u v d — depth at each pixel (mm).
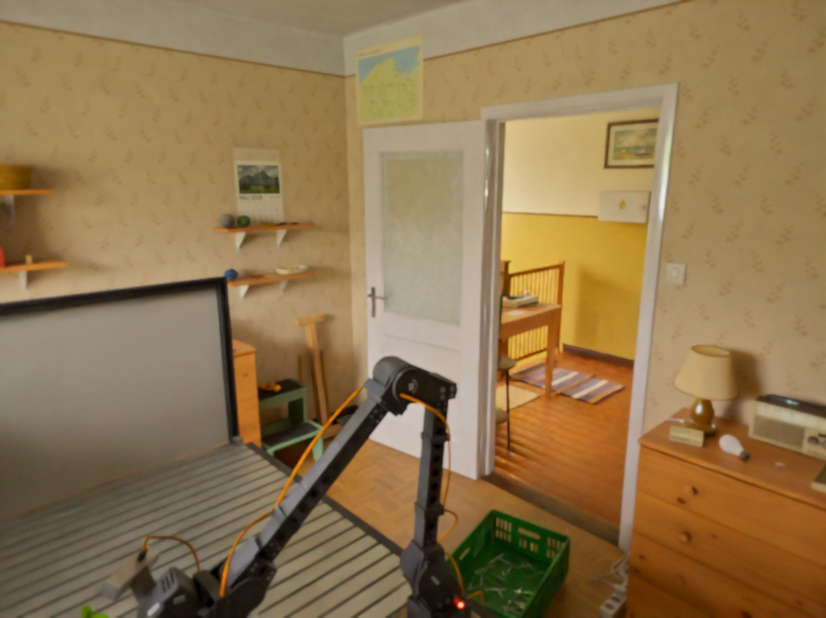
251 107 3199
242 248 3303
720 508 1868
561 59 2492
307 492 881
